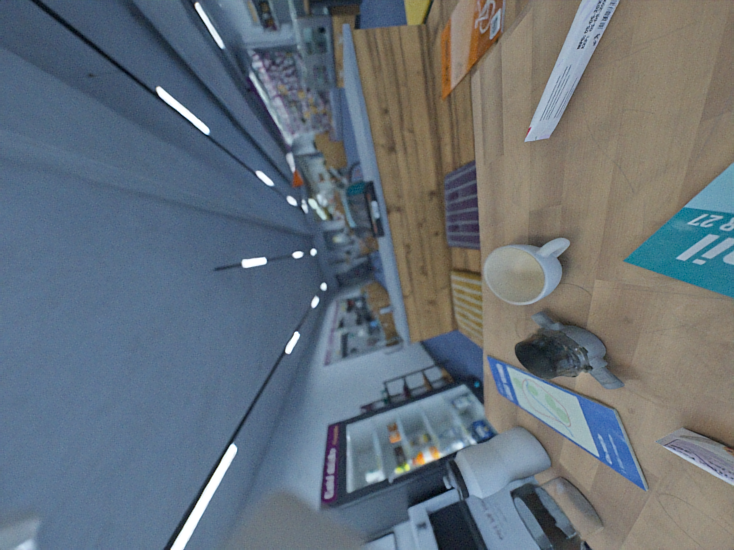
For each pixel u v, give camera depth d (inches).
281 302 132.79
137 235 49.40
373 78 26.19
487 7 16.83
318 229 318.43
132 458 37.18
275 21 120.13
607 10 5.26
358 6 79.33
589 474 10.09
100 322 37.94
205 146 89.15
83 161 36.24
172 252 58.57
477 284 28.02
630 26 5.25
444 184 30.12
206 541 45.87
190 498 45.22
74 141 34.56
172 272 56.90
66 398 31.15
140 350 43.61
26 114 29.25
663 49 4.86
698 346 5.57
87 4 50.11
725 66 4.16
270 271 127.94
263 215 118.82
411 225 33.26
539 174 8.88
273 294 123.47
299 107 205.00
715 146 4.54
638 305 6.68
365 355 127.35
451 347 81.56
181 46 77.37
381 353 125.30
